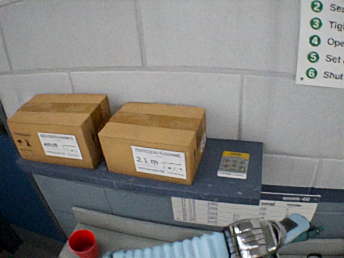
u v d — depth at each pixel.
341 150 0.663
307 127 0.655
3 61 0.782
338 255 0.863
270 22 0.543
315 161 0.704
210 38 0.599
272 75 0.611
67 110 0.662
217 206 0.884
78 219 1.120
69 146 0.642
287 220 0.506
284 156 0.724
